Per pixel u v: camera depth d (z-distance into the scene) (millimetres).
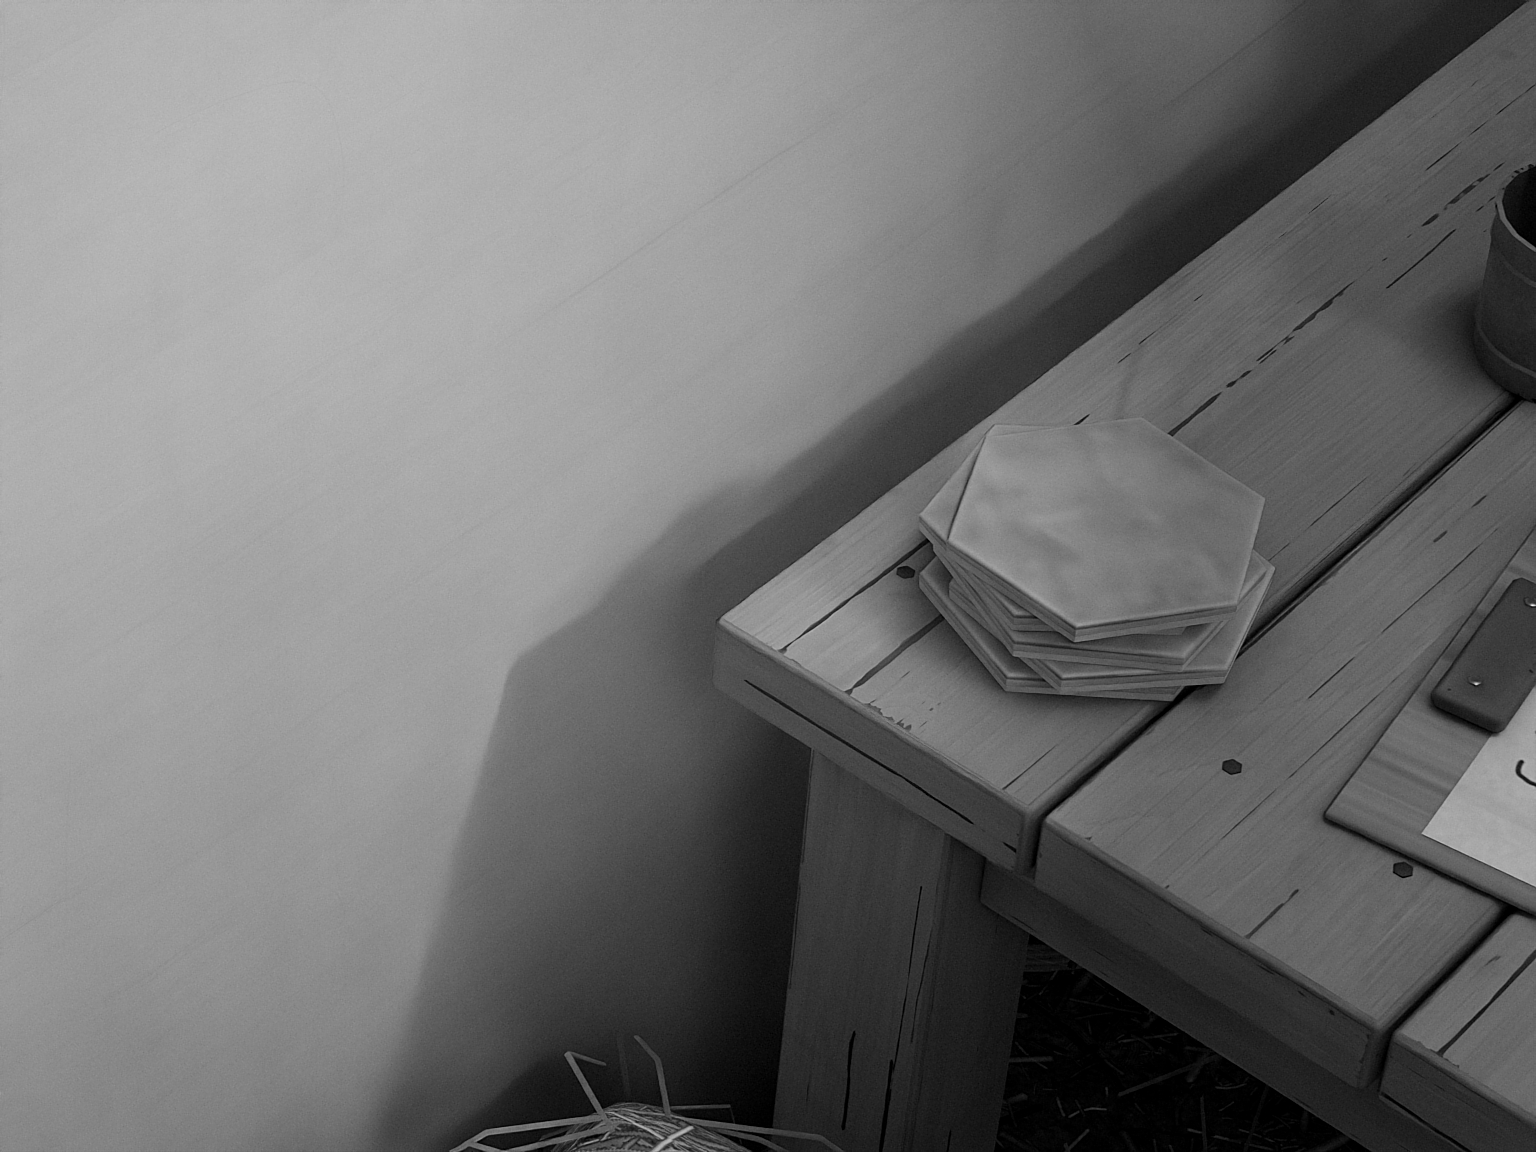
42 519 1321
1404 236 1637
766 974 1850
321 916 1551
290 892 1526
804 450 1644
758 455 1619
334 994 1585
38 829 1400
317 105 1320
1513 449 1530
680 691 1660
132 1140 1529
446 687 1535
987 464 1475
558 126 1417
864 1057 1595
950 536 1447
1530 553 1477
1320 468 1528
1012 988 1602
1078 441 1483
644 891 1717
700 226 1515
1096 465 1471
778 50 1499
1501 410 1557
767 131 1520
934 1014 1557
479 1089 1697
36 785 1387
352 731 1506
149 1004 1494
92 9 1222
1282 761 1408
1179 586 1419
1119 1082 1975
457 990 1647
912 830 1506
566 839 1649
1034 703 1438
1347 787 1389
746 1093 1894
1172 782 1404
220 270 1324
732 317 1561
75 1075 1484
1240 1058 1457
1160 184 1771
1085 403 1566
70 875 1425
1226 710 1430
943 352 1697
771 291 1572
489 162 1398
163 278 1306
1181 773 1407
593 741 1629
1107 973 1494
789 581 1496
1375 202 1656
